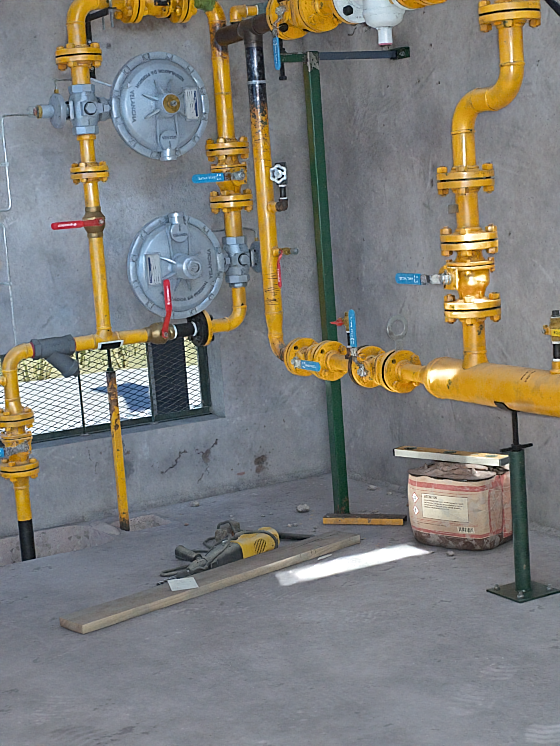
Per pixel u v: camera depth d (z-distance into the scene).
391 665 3.214
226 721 2.954
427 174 4.554
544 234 4.087
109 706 3.090
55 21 4.651
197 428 5.048
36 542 4.742
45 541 4.765
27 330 4.695
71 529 4.794
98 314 4.611
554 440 4.173
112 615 3.665
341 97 4.941
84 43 4.491
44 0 4.626
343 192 5.014
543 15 3.965
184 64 4.637
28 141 4.640
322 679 3.158
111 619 3.663
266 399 5.180
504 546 4.135
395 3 3.753
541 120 4.032
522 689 3.009
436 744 2.756
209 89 4.955
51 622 3.728
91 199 4.555
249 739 2.850
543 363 4.170
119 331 4.666
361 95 4.829
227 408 5.102
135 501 4.950
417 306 4.704
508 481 4.137
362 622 3.536
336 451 4.622
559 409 3.381
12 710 3.109
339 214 5.057
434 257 4.581
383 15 3.839
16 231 4.647
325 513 4.701
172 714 3.015
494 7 3.364
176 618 3.682
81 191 4.748
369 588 3.819
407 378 3.995
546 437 4.203
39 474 4.761
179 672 3.272
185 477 5.041
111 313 4.842
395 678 3.130
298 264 5.199
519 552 3.652
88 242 4.777
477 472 4.093
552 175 4.022
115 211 4.816
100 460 4.870
